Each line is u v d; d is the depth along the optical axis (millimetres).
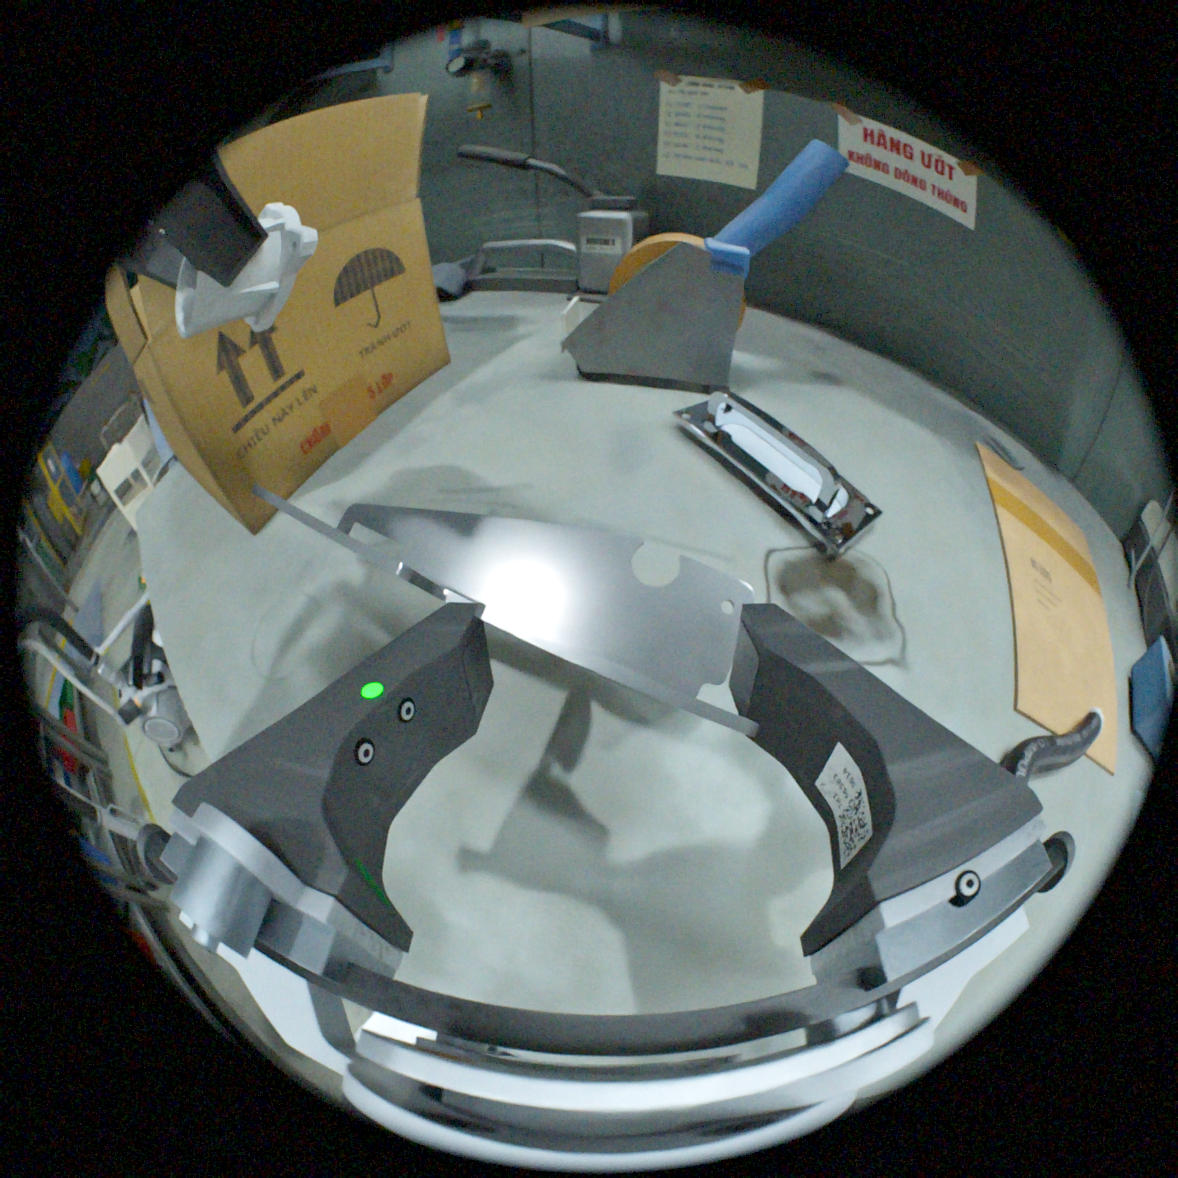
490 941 123
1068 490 302
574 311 310
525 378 346
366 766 64
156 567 244
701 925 127
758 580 220
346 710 65
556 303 474
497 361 371
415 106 121
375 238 216
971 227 187
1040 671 166
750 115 234
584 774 167
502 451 285
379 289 254
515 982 112
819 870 135
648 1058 86
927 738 53
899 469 279
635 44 150
